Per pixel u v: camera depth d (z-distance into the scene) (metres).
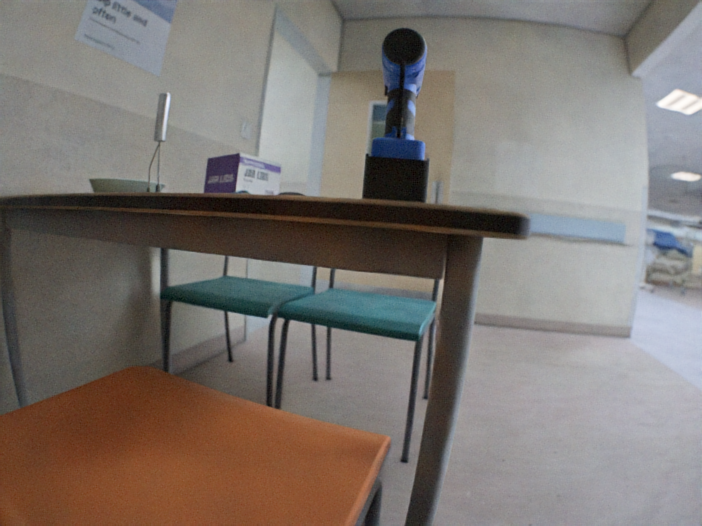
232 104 1.664
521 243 2.715
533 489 0.846
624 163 2.433
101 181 0.790
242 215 0.370
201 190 1.541
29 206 0.499
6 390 0.669
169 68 1.210
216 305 1.118
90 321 1.012
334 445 0.399
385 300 1.360
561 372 1.793
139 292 1.234
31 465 0.233
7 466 0.209
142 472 0.293
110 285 1.094
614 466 0.890
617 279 2.508
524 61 2.595
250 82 1.780
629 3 1.808
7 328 0.640
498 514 0.756
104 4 0.823
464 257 0.353
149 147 1.200
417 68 0.419
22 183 0.724
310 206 0.348
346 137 2.842
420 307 1.271
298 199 0.352
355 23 2.951
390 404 1.408
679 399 1.290
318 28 2.501
